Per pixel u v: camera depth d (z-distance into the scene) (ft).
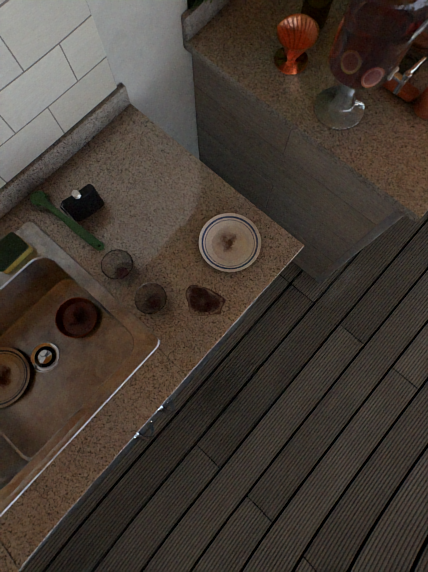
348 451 5.562
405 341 5.952
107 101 3.346
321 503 5.400
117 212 3.331
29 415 3.441
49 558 5.288
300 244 3.248
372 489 5.444
